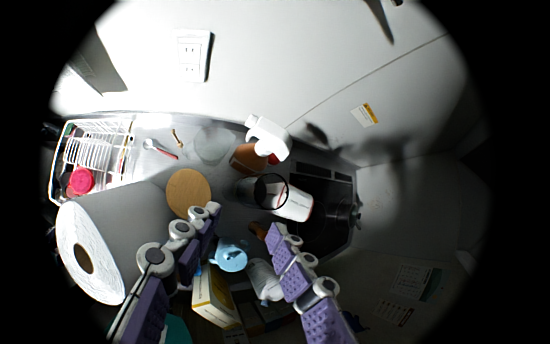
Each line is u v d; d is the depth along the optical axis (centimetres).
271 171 43.2
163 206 20.2
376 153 43.7
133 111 16.5
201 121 31.3
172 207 17.5
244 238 35.6
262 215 39.6
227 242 26.7
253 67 15.3
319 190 52.7
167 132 27.6
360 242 59.9
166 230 17.6
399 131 21.1
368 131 29.0
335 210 57.8
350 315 29.3
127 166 18.9
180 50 7.5
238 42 9.5
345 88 16.4
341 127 31.8
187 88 17.7
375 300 23.9
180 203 18.5
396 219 39.1
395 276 22.9
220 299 15.1
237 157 27.7
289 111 29.1
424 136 14.9
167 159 27.4
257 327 51.0
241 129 38.0
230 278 30.1
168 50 6.6
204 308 9.8
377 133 27.9
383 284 27.0
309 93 21.1
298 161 48.8
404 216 34.1
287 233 8.8
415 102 8.4
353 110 22.3
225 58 12.4
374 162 57.0
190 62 10.8
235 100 25.1
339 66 11.7
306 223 47.0
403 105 11.7
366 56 7.2
